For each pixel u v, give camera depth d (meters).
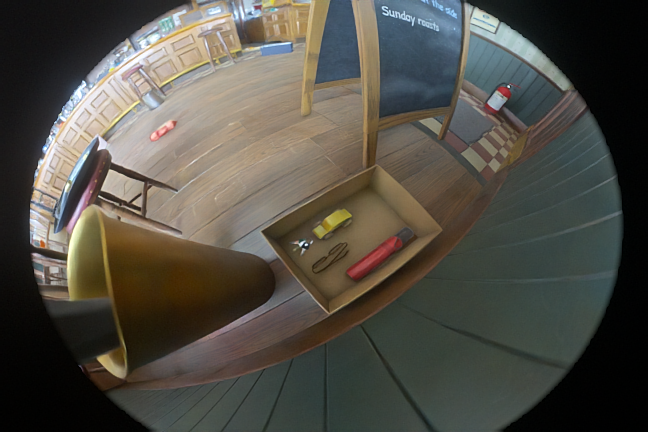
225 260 0.281
